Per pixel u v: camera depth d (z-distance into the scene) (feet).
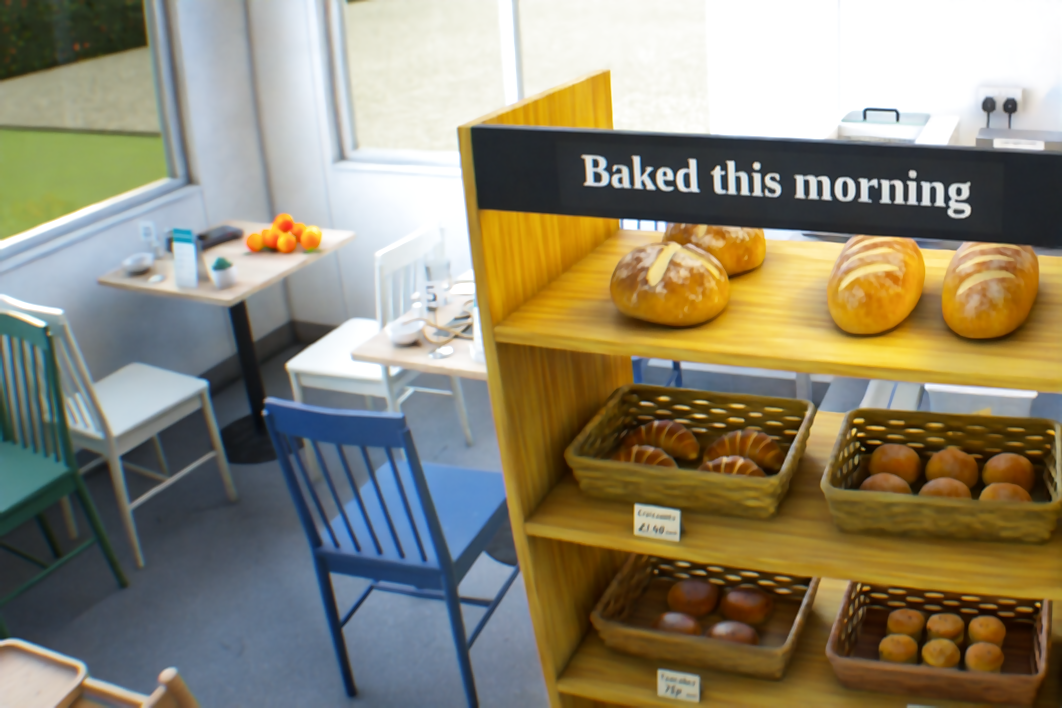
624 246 5.792
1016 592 4.657
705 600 5.905
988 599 5.957
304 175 13.059
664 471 5.009
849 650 5.568
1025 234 4.165
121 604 7.915
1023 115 11.537
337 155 13.047
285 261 10.476
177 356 11.448
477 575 9.166
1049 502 4.838
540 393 5.131
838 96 11.754
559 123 5.235
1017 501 4.843
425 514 6.808
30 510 7.137
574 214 4.410
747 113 11.952
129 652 7.336
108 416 8.551
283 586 8.607
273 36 12.540
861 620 5.889
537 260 5.065
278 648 7.777
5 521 6.860
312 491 6.847
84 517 9.095
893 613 5.787
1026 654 5.649
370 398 11.520
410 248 10.061
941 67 11.508
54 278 9.449
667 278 4.651
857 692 5.352
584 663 5.429
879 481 5.161
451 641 8.214
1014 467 5.338
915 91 11.622
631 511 5.120
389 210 13.002
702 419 5.848
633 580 5.954
